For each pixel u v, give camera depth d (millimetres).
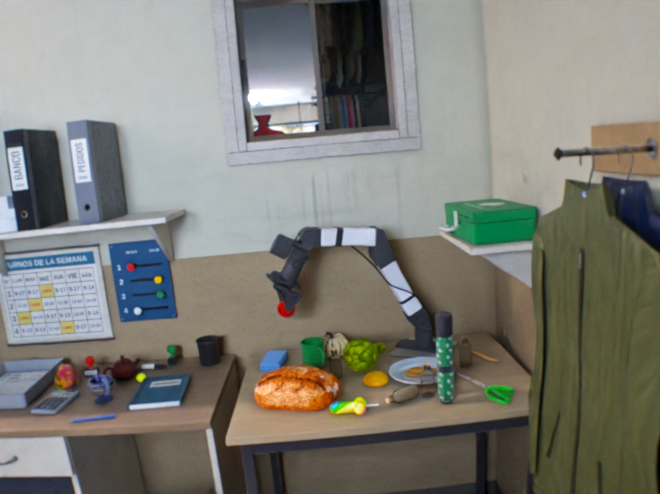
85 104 1895
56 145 1897
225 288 2027
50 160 1843
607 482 916
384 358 1891
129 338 2053
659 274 743
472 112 1934
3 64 1859
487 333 2034
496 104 1836
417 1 1860
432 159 1960
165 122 1915
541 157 1509
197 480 2167
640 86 986
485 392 1539
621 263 844
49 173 1830
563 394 1126
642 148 937
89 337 2034
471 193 1985
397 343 1966
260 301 2038
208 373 1888
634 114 1021
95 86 1885
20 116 1895
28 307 2008
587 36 1163
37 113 1895
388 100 1981
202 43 1869
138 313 1996
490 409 1450
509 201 1703
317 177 1963
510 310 1895
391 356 1903
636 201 909
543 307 1170
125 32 1854
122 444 1983
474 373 1693
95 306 2013
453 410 1468
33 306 2007
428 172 1968
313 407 1535
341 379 1748
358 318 2059
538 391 1197
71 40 1853
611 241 869
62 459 1551
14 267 1979
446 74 1908
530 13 1456
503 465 2085
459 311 2064
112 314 2034
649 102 964
